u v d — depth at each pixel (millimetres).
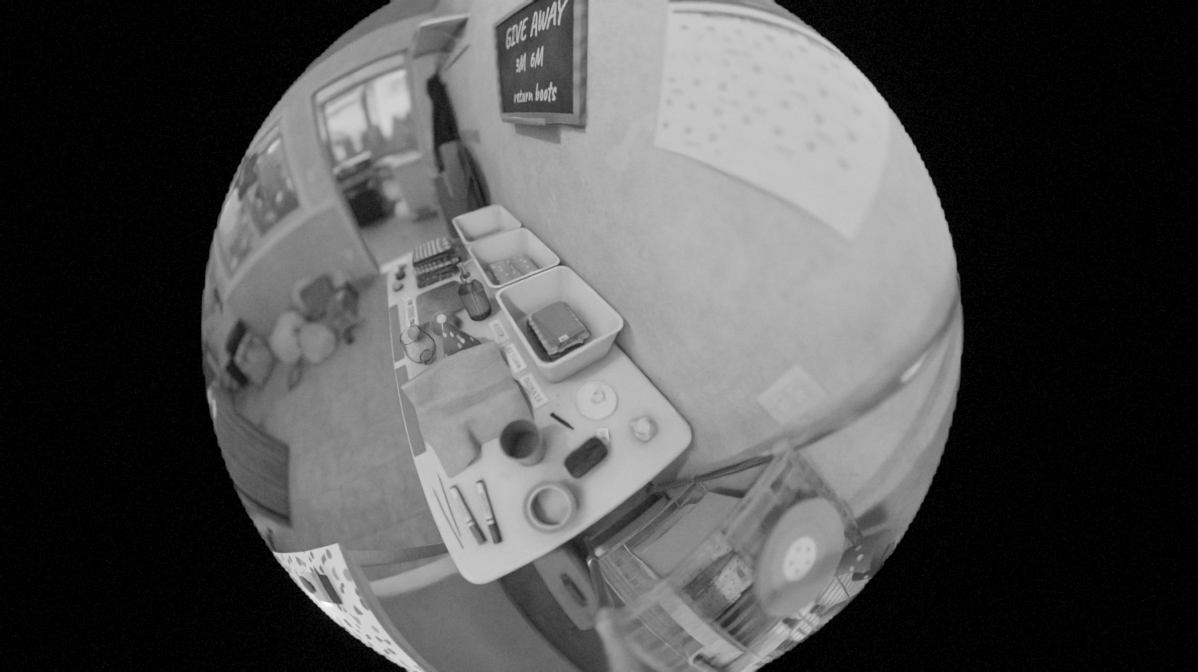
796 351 270
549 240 811
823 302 215
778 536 194
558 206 653
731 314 348
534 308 741
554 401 572
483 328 712
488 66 558
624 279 553
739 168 231
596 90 332
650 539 481
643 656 124
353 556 214
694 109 229
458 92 924
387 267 2173
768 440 364
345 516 785
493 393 530
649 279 480
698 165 277
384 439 1122
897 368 128
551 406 564
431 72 1149
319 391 1249
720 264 327
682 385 536
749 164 217
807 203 183
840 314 199
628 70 261
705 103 213
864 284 161
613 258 552
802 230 205
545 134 529
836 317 205
